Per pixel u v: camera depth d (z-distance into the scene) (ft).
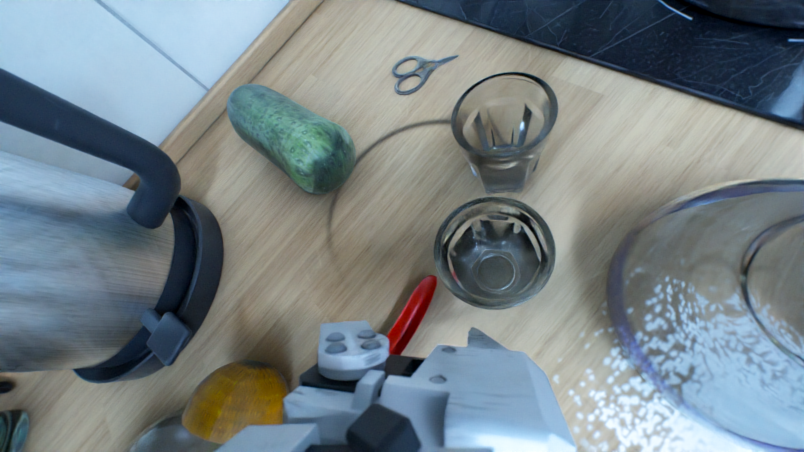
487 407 0.197
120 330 0.680
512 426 0.181
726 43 0.583
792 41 0.546
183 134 1.042
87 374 0.791
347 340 0.301
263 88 0.818
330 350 0.268
